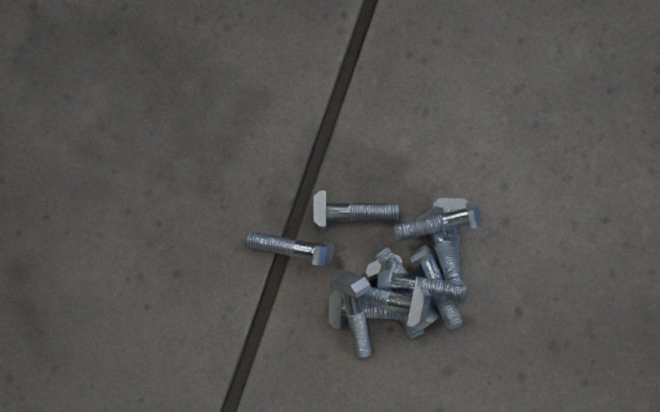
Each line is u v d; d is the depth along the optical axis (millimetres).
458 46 1202
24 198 1165
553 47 1202
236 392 1128
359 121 1184
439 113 1186
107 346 1132
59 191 1167
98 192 1167
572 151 1177
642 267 1151
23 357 1130
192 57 1199
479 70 1196
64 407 1119
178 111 1186
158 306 1141
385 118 1184
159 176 1170
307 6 1211
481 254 1153
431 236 1140
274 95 1190
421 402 1121
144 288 1145
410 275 1116
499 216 1162
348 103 1188
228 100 1188
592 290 1145
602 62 1198
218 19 1208
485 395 1123
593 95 1190
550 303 1142
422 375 1127
